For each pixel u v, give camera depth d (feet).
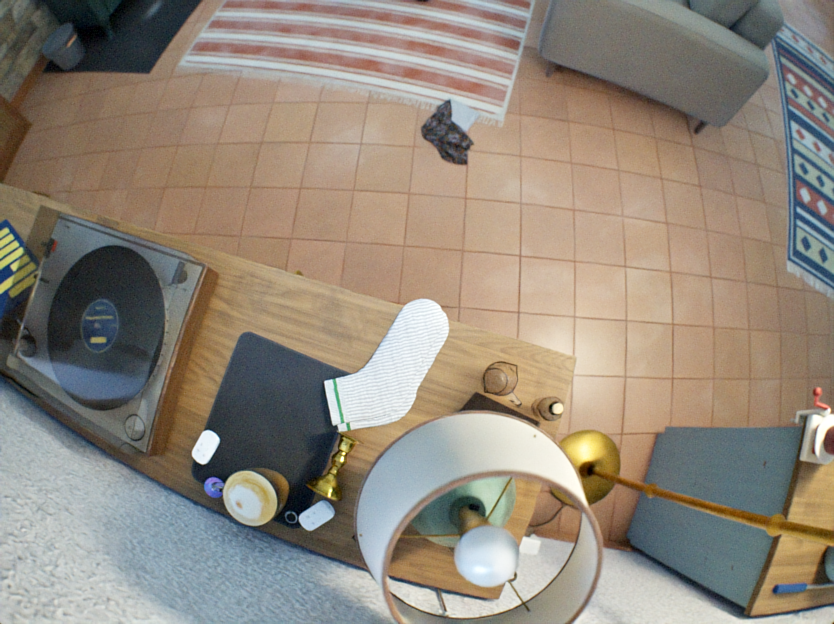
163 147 5.791
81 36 6.448
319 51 6.080
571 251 5.377
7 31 4.972
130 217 5.555
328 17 6.252
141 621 1.043
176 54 6.214
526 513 2.368
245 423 2.480
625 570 3.435
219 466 2.422
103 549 1.370
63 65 6.127
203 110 5.909
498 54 6.035
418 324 2.579
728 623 2.007
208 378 2.548
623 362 5.078
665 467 4.355
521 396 2.516
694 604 2.475
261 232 5.464
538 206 5.506
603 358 5.093
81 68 6.304
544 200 5.522
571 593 1.162
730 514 2.030
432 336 2.564
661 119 5.826
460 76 5.935
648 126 5.791
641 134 5.759
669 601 2.563
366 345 2.587
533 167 5.623
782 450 2.568
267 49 6.125
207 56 6.149
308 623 1.530
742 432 3.201
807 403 4.872
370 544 1.236
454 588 2.272
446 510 1.766
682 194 5.555
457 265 5.347
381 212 5.499
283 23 6.251
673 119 5.833
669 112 5.860
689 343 5.112
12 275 2.523
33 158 5.894
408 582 2.351
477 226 5.450
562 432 4.918
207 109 5.910
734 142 5.774
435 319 2.584
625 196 5.539
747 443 3.070
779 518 1.601
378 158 5.662
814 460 2.157
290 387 2.525
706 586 2.733
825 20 6.911
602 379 5.041
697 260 5.347
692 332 5.141
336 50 6.077
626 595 2.692
